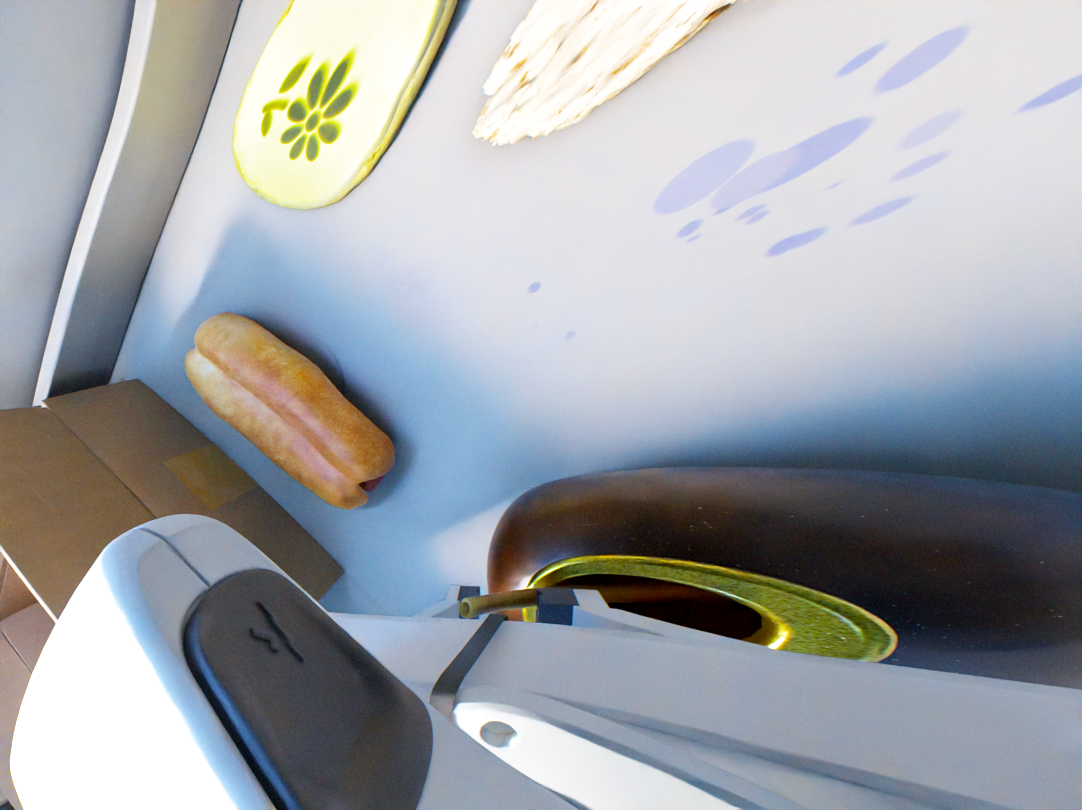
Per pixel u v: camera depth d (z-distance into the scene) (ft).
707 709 0.233
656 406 0.521
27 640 1.842
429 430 0.759
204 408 1.171
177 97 0.713
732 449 0.509
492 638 0.334
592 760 0.191
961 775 0.209
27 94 0.618
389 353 0.762
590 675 0.262
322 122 0.624
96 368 1.297
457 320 0.628
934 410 0.469
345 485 0.806
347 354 0.836
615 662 0.268
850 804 0.204
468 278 0.591
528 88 0.504
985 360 0.457
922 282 0.455
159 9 0.606
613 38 0.476
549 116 0.499
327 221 0.722
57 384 1.246
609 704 0.240
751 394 0.494
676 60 0.478
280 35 0.631
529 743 0.206
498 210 0.548
